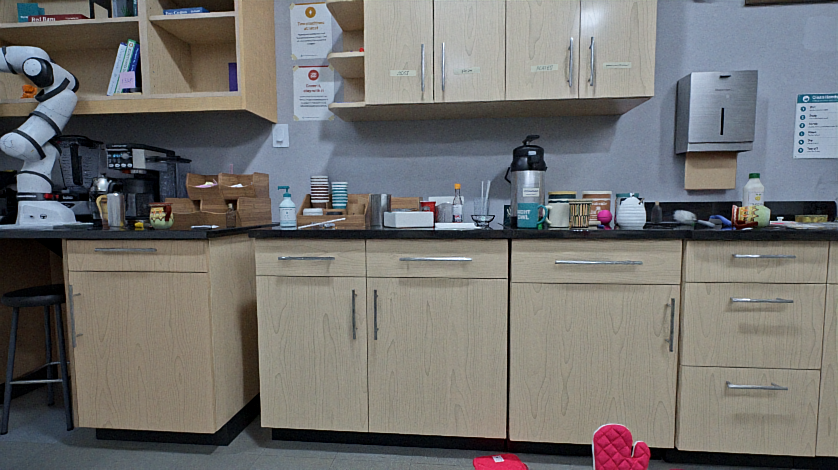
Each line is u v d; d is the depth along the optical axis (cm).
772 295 142.9
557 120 204.0
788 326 143.2
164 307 160.1
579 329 151.3
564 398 153.7
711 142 188.9
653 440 151.7
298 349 162.5
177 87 208.0
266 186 210.5
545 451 165.1
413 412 159.9
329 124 214.9
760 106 194.9
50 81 174.0
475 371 156.4
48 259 233.4
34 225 173.2
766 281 142.8
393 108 185.4
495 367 155.6
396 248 155.9
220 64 217.0
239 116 219.1
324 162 216.6
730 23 193.5
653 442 151.7
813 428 144.8
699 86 185.6
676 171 200.5
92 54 223.3
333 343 161.0
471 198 210.7
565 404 153.8
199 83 218.9
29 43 214.7
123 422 165.4
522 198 179.7
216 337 163.5
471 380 156.8
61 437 179.1
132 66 194.7
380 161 213.8
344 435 173.0
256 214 200.0
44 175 180.0
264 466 158.4
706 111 186.1
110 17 203.9
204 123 221.2
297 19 212.4
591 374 152.1
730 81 184.3
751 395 146.0
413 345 158.0
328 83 213.3
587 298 150.2
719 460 157.6
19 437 179.3
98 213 200.6
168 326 160.5
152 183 206.6
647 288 148.0
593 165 203.9
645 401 150.9
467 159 209.5
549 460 161.1
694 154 194.5
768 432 146.4
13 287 215.2
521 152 179.4
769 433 146.4
